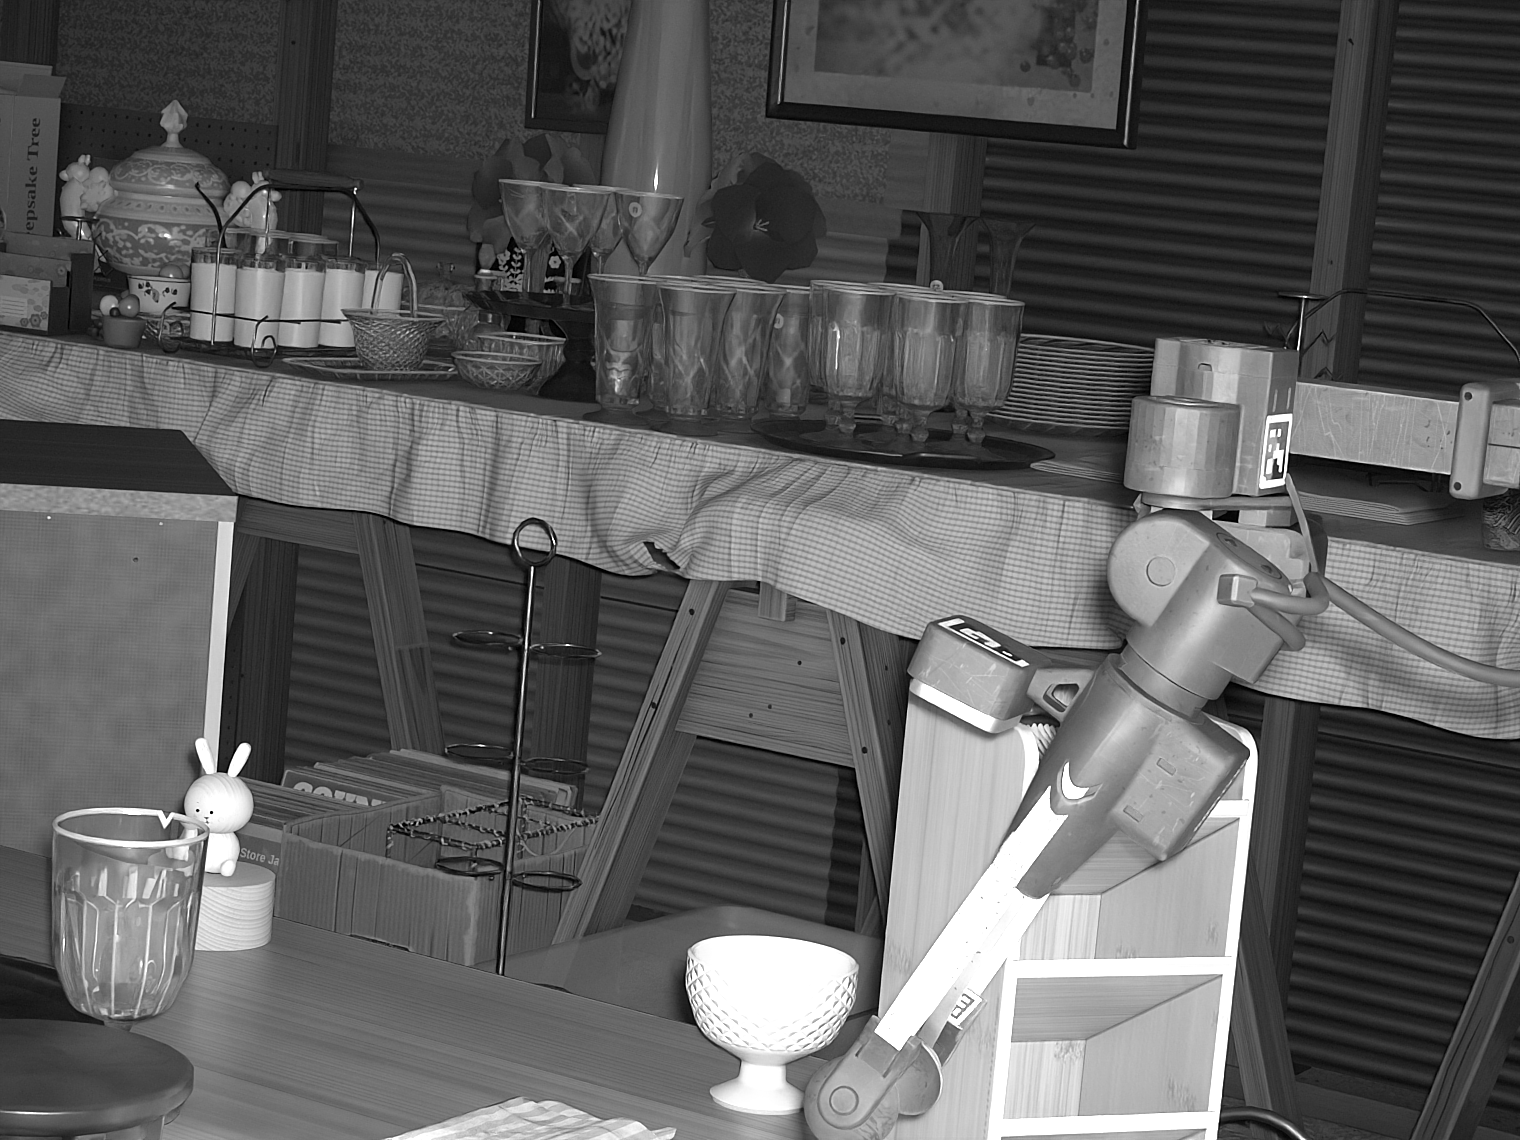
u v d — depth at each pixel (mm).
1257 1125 4681
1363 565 3764
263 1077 2012
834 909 5312
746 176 5014
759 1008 1998
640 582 5456
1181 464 1405
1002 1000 1711
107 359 4702
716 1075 2099
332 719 5806
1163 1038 1811
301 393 4529
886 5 5029
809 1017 2005
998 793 1720
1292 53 4817
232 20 5819
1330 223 4705
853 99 5075
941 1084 1516
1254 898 4732
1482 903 4753
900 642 5107
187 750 3745
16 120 5730
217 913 2276
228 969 2238
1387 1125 4751
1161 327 4956
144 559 3702
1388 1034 4845
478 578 5623
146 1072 1659
